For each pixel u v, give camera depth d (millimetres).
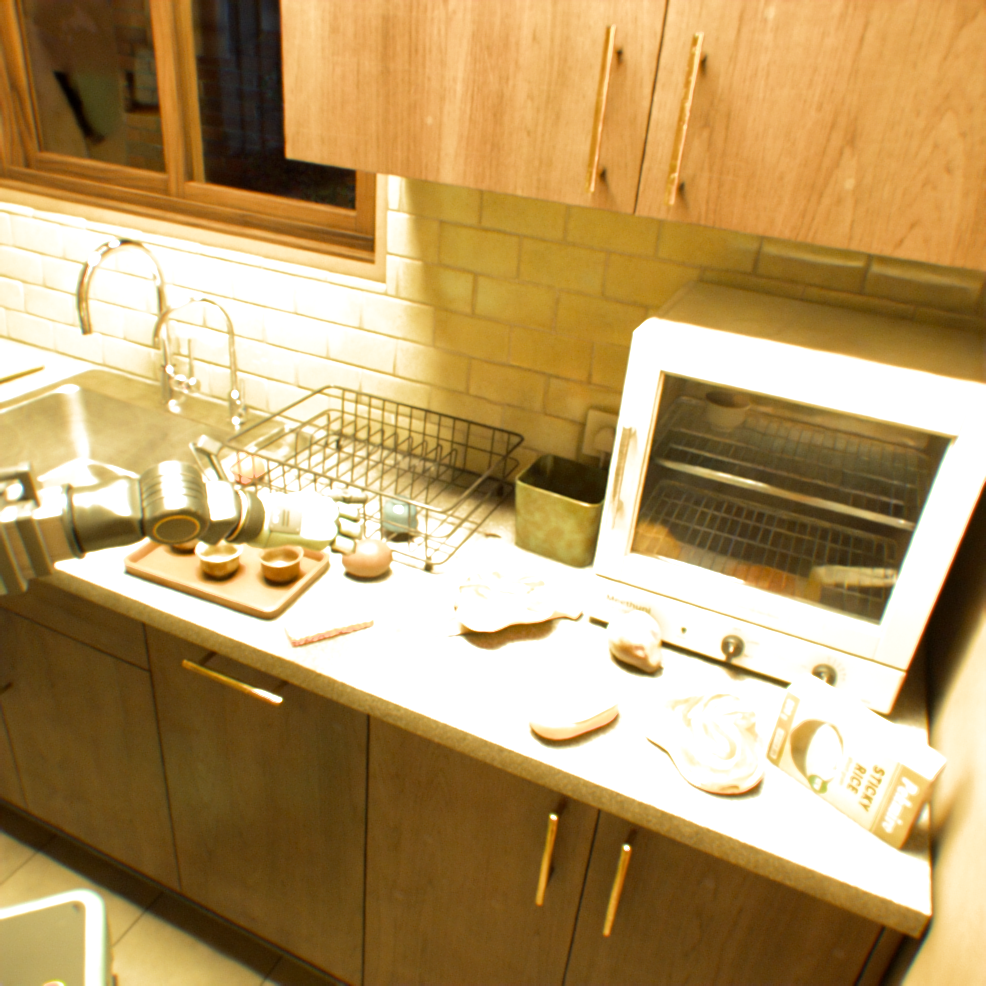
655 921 1088
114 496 886
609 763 1003
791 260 1237
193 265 1711
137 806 1534
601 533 1164
